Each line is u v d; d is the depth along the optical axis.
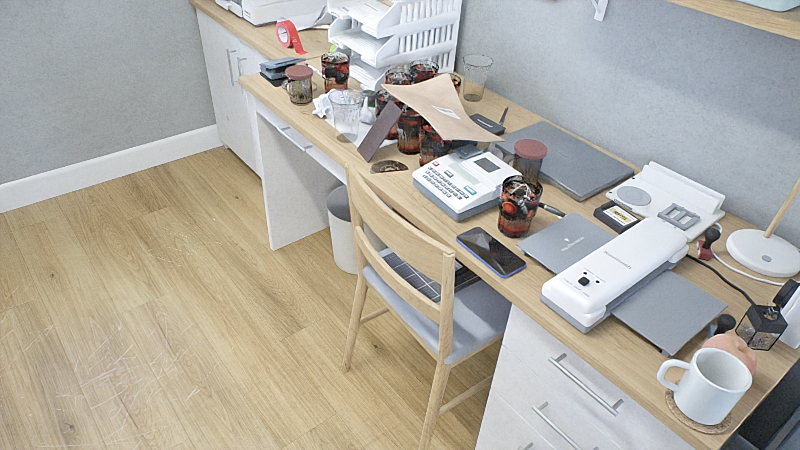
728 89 1.279
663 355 1.012
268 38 2.069
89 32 2.240
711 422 0.892
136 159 2.621
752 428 1.557
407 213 1.311
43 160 2.383
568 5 1.514
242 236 2.332
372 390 1.787
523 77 1.724
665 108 1.409
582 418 1.136
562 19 1.544
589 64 1.530
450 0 1.738
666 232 1.175
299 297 2.081
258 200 2.528
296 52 1.982
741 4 0.977
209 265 2.190
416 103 1.433
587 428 1.135
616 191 1.379
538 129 1.589
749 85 1.243
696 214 1.300
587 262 1.090
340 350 1.902
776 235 1.316
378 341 1.939
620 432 1.064
